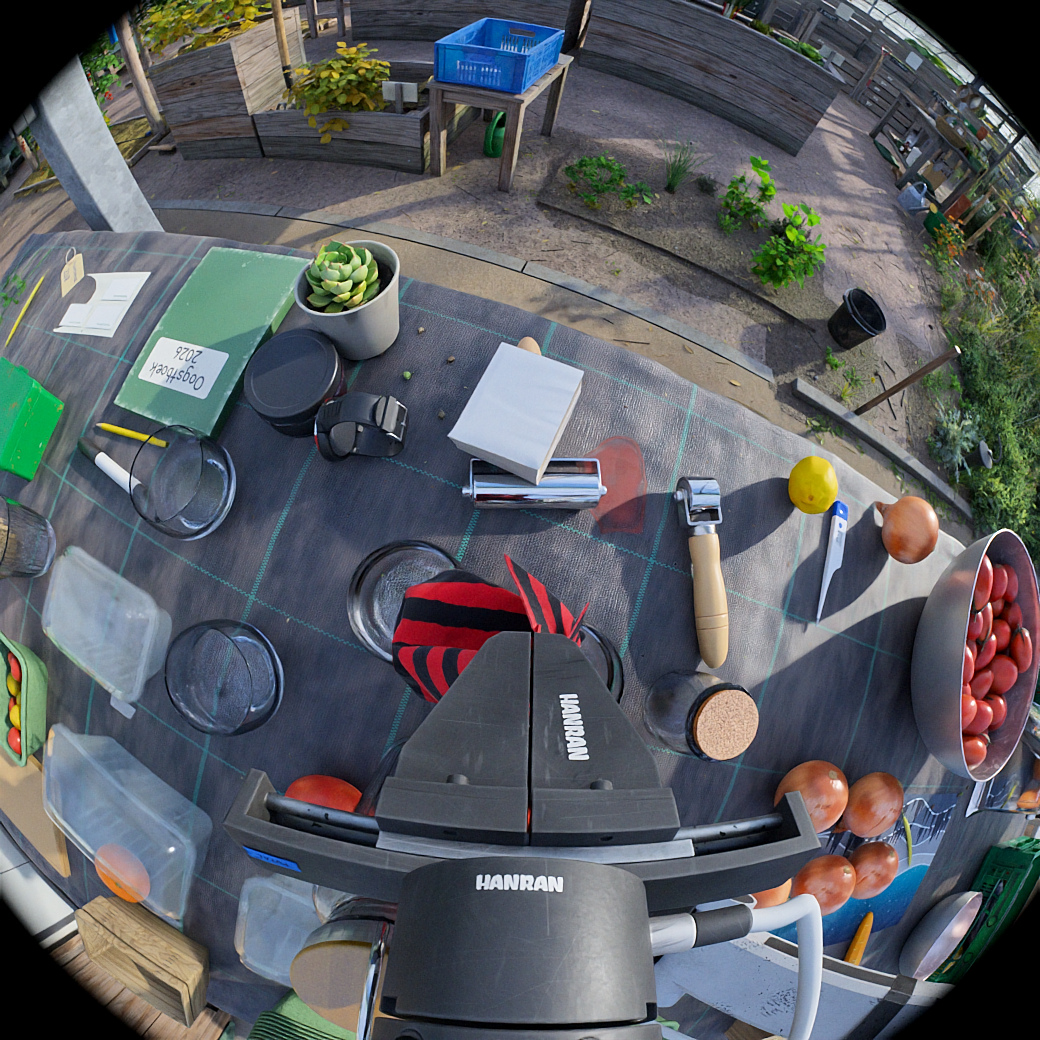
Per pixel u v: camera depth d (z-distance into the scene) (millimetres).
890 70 2275
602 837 89
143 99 1075
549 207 1439
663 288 1417
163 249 413
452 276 1334
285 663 342
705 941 68
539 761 113
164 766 302
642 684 371
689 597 392
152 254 411
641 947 60
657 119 1726
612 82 1796
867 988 83
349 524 373
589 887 68
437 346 416
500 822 89
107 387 369
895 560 430
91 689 304
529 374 356
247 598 349
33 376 356
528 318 430
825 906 267
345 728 337
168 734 311
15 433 283
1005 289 2155
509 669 148
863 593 415
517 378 355
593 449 410
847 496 437
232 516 362
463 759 113
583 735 122
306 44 1760
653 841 89
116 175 429
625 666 373
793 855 79
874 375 1488
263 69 1005
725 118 1838
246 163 1397
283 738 328
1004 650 352
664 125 1716
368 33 1715
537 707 132
